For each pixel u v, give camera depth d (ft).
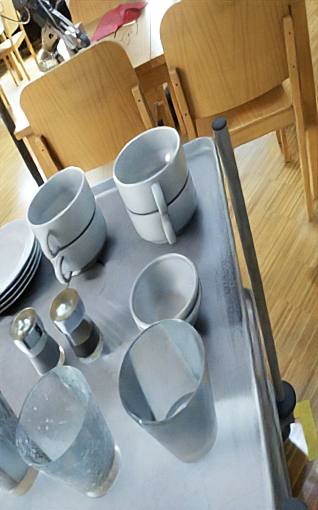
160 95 6.186
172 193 1.667
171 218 1.719
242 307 1.373
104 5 6.727
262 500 1.047
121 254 1.918
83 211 1.804
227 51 3.938
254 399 1.225
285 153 6.140
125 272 1.832
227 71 4.087
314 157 5.129
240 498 1.074
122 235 2.001
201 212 1.853
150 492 1.192
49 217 2.016
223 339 1.410
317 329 4.400
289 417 3.441
